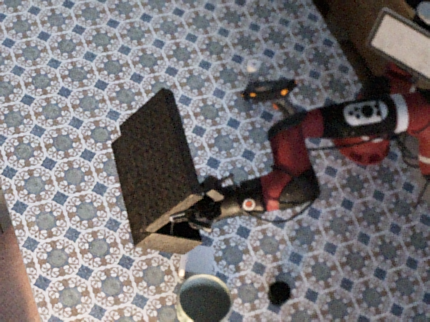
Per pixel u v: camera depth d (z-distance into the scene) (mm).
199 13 2766
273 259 2285
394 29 2081
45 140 2478
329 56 2686
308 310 2204
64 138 2483
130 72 2621
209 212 1835
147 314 2195
